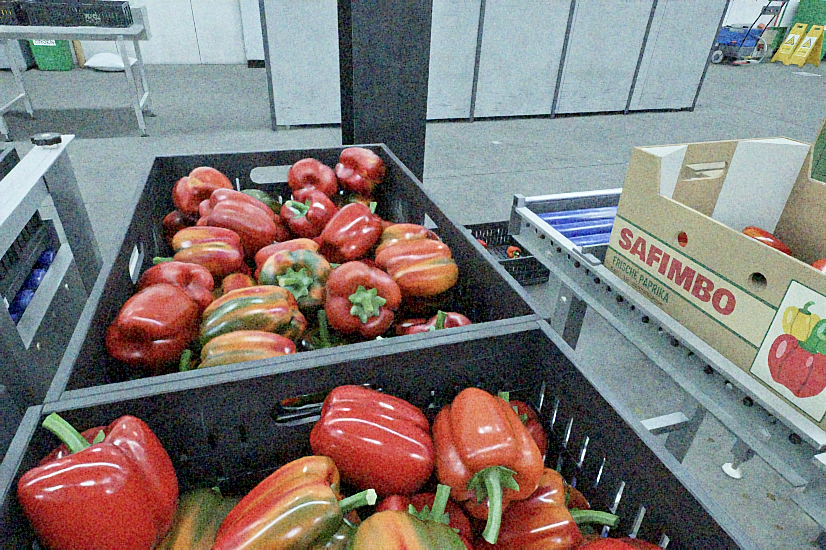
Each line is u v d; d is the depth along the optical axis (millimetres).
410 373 427
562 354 419
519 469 357
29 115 4555
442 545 281
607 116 5411
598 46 4995
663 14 5029
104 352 459
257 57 6851
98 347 445
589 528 393
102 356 452
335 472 361
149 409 367
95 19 3714
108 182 3350
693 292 712
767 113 5771
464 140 4483
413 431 375
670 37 5181
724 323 670
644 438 339
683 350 735
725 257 656
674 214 726
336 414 362
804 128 5252
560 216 1107
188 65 6867
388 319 516
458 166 3899
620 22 4936
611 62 5126
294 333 500
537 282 2475
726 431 1734
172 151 3919
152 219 745
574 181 3718
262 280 546
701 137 4841
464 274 624
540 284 2488
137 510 315
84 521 297
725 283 661
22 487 294
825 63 9220
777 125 5323
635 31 5032
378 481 362
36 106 4813
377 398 387
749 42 8455
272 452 423
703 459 1630
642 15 4968
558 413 438
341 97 2064
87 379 410
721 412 679
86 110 4779
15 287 725
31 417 340
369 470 359
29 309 722
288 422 420
